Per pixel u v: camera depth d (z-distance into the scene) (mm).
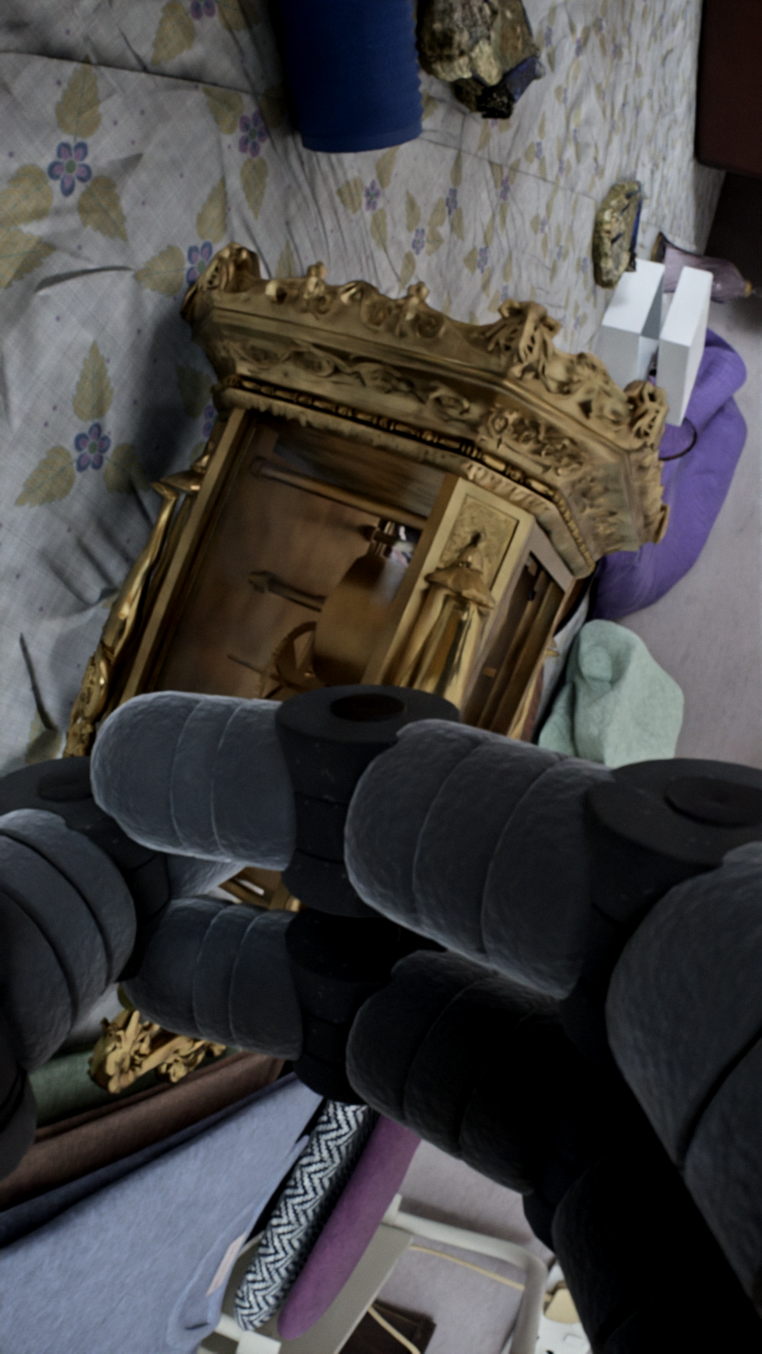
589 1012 67
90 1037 229
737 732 872
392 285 246
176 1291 232
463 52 198
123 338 153
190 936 104
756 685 880
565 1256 63
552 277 393
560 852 67
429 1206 813
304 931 103
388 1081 87
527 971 71
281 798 89
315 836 88
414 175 231
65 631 169
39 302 130
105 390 154
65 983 80
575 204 396
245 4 136
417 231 247
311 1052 98
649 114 488
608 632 807
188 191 150
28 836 89
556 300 412
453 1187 813
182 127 139
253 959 100
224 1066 263
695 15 528
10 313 125
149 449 173
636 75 434
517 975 73
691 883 56
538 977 70
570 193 379
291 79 152
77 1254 135
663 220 639
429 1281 783
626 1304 53
